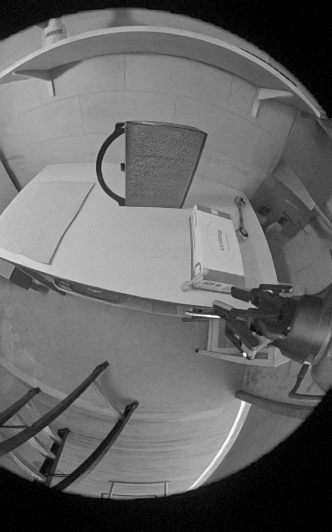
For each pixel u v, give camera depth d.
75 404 0.660
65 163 0.652
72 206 0.447
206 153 0.464
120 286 0.316
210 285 0.269
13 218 0.437
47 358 0.853
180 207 0.438
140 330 1.000
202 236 0.307
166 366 0.843
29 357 0.835
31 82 0.218
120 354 0.906
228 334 0.126
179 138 0.241
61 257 0.354
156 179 0.351
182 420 0.552
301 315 0.052
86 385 0.574
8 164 0.664
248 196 0.552
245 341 0.090
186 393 0.699
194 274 0.303
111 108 0.382
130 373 0.826
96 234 0.391
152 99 0.323
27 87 0.237
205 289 0.296
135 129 0.232
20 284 1.037
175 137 0.240
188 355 0.874
